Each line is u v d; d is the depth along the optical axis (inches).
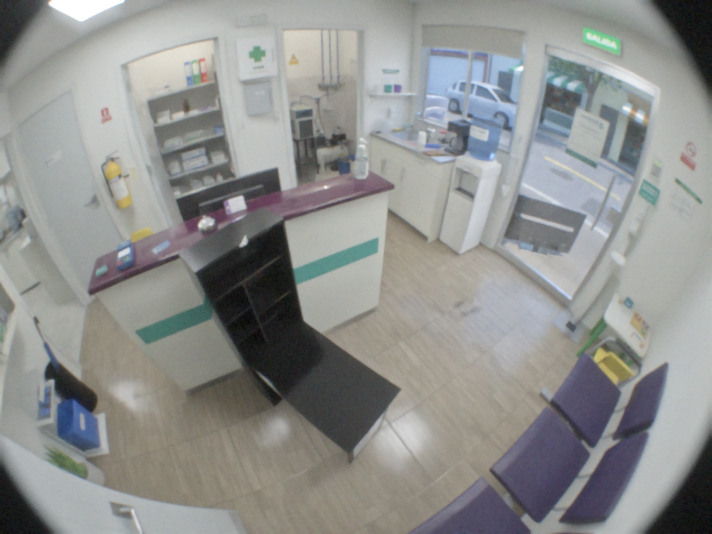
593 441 32.06
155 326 44.15
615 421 35.69
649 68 24.48
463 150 93.33
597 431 33.35
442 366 68.18
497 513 27.22
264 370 44.54
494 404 58.36
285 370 44.70
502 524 25.38
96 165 62.27
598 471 22.67
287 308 55.90
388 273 96.21
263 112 84.07
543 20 46.15
